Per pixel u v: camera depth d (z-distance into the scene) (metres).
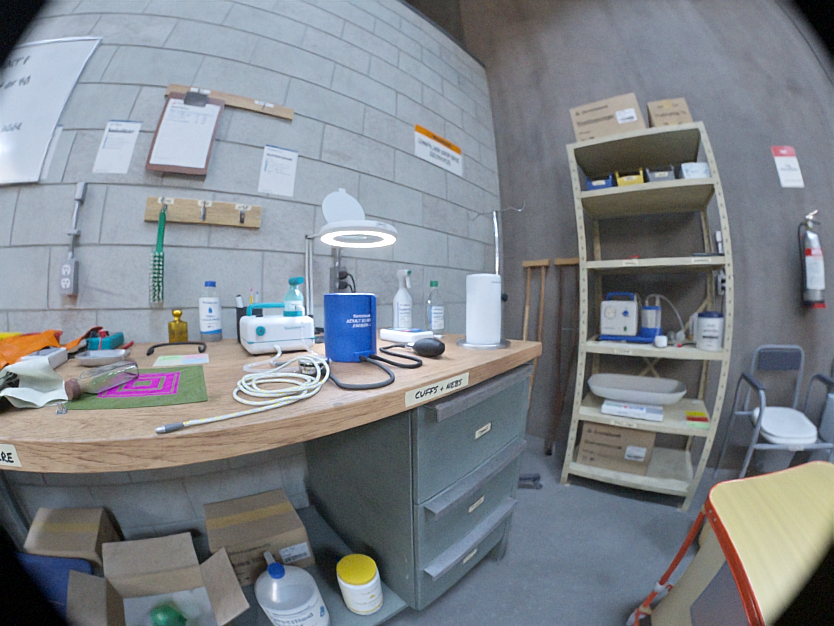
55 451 0.079
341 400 0.333
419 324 1.425
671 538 0.573
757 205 0.725
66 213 0.362
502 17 1.785
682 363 1.119
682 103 0.743
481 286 0.702
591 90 1.389
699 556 0.235
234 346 0.650
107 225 0.485
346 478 0.651
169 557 0.313
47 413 0.104
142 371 0.328
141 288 0.587
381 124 1.233
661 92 1.032
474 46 2.069
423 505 0.456
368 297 0.569
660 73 0.993
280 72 0.843
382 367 0.482
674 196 0.978
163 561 0.292
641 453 0.969
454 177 1.631
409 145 1.367
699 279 1.052
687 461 0.907
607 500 0.972
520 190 1.896
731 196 0.848
